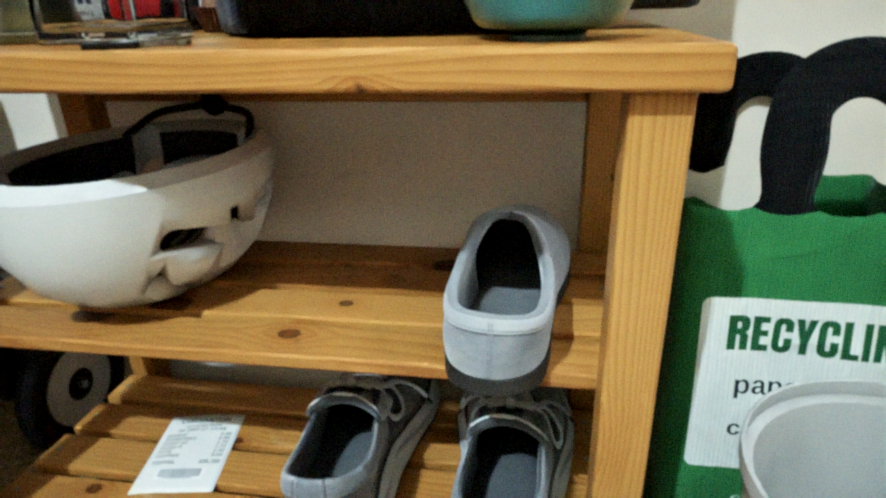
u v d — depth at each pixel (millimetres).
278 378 776
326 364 421
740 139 592
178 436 626
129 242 409
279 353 426
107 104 685
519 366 363
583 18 275
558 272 463
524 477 519
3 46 372
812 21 542
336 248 606
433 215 675
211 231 481
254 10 386
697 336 468
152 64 304
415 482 560
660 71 267
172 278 450
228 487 566
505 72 278
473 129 630
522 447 561
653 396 348
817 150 413
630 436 361
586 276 543
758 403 387
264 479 568
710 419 481
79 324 472
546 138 622
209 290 523
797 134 415
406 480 563
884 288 432
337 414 611
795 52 554
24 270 407
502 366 360
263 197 547
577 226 654
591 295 497
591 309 475
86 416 663
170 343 442
